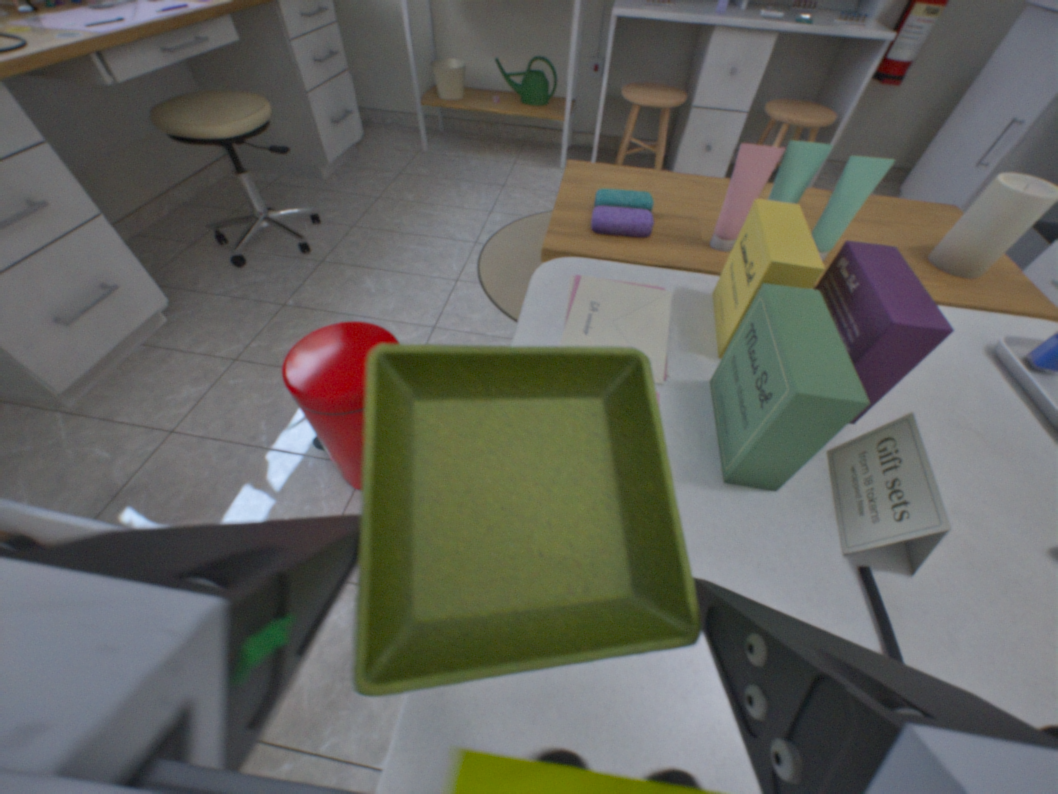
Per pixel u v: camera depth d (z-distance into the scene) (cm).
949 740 5.6
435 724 24.9
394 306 165.2
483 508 12.5
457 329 158.3
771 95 237.3
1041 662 28.4
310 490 114.7
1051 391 44.4
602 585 12.4
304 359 89.8
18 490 111.1
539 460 13.3
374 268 180.5
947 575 31.9
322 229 198.4
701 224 66.4
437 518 12.1
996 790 5.0
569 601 12.0
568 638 10.8
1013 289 58.6
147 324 147.7
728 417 37.1
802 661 7.7
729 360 38.9
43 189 109.4
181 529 7.8
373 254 187.1
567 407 14.2
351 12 244.2
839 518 34.2
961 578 31.8
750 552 32.3
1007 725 6.6
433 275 179.2
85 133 162.4
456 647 10.4
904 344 33.1
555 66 247.2
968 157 190.6
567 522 12.8
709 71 199.4
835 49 218.7
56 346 117.5
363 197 219.7
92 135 164.7
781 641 8.3
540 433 13.6
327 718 84.0
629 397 13.8
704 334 48.2
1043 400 42.2
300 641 8.3
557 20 231.6
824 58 222.0
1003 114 177.0
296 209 188.9
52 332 116.1
